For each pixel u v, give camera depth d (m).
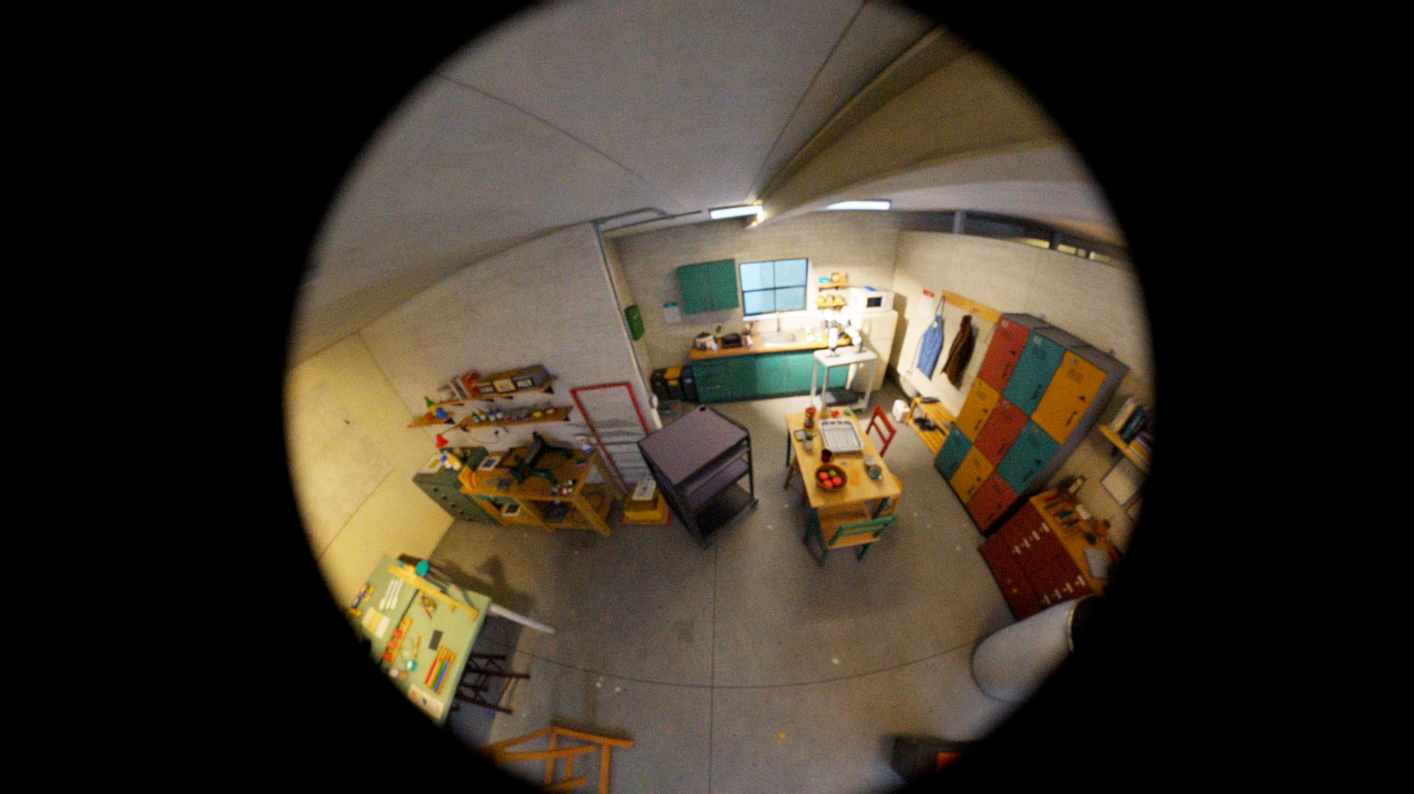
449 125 0.162
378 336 1.558
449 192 0.325
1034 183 0.496
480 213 0.519
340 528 1.115
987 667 0.799
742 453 1.753
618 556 2.100
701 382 3.630
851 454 1.866
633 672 1.319
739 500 2.271
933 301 2.506
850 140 0.410
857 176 0.431
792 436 2.127
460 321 1.542
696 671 1.320
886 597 1.521
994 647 0.840
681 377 3.810
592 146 0.382
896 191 0.381
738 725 1.016
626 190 0.789
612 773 0.748
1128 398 0.613
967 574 1.458
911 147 0.263
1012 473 1.386
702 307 3.275
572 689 1.188
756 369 3.493
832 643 1.354
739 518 2.314
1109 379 0.708
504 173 0.360
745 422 3.479
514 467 1.918
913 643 1.209
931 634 1.216
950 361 2.211
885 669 1.130
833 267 3.188
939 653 1.096
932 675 1.000
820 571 1.798
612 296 1.493
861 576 1.697
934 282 2.426
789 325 3.691
